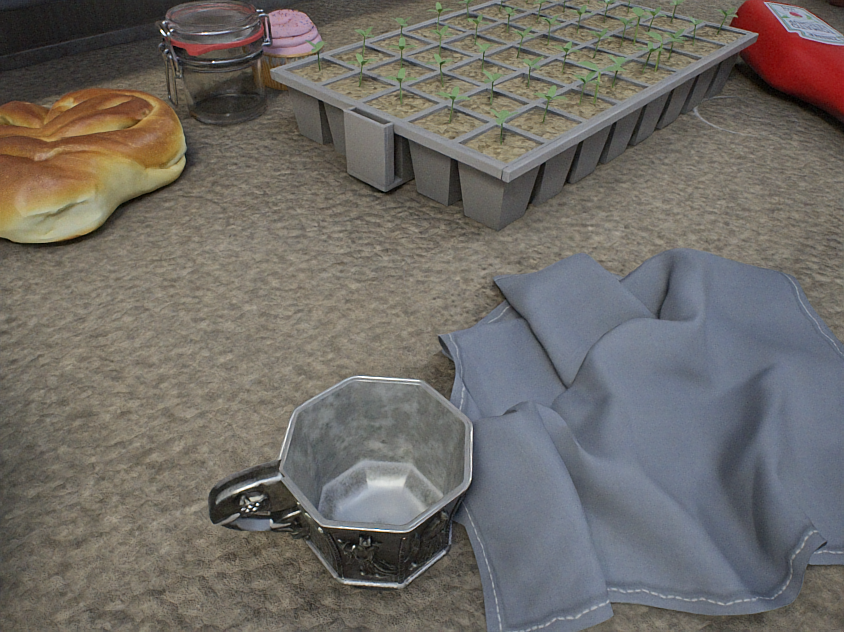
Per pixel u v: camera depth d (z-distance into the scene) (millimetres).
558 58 508
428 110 430
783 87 564
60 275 373
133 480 269
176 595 233
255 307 353
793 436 286
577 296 326
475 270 382
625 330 298
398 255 393
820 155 500
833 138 525
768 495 240
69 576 238
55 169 383
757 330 339
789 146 512
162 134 436
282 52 560
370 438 250
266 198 441
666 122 532
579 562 211
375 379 238
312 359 325
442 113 430
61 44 633
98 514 257
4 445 282
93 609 229
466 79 472
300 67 492
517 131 408
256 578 238
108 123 422
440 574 240
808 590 238
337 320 347
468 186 408
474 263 387
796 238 413
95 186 394
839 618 230
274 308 353
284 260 388
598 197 448
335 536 201
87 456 278
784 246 406
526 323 330
